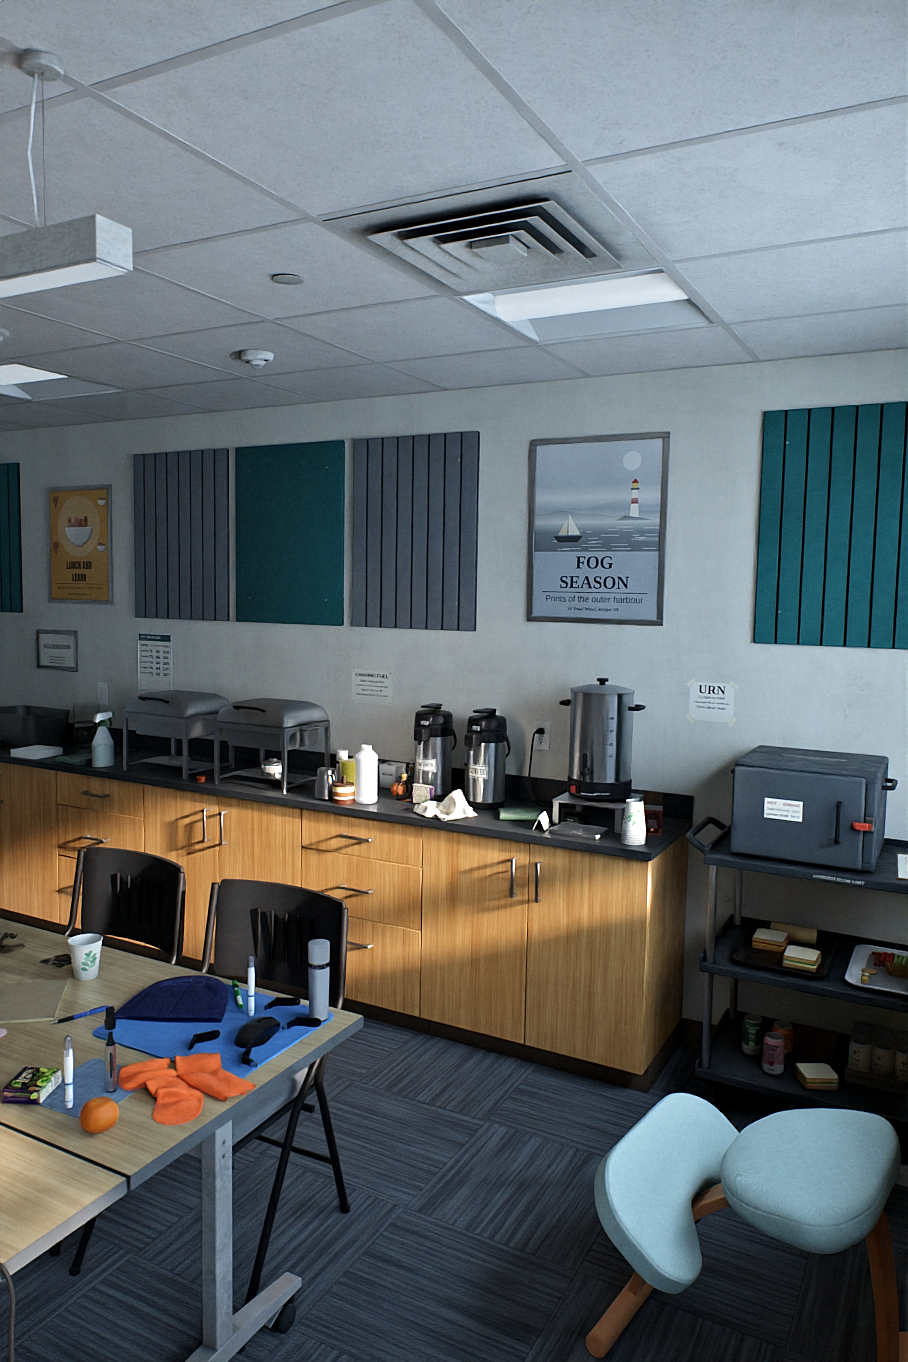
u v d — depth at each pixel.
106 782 4.306
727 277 2.456
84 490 4.940
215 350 3.320
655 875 3.208
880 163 1.791
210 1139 1.955
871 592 3.219
